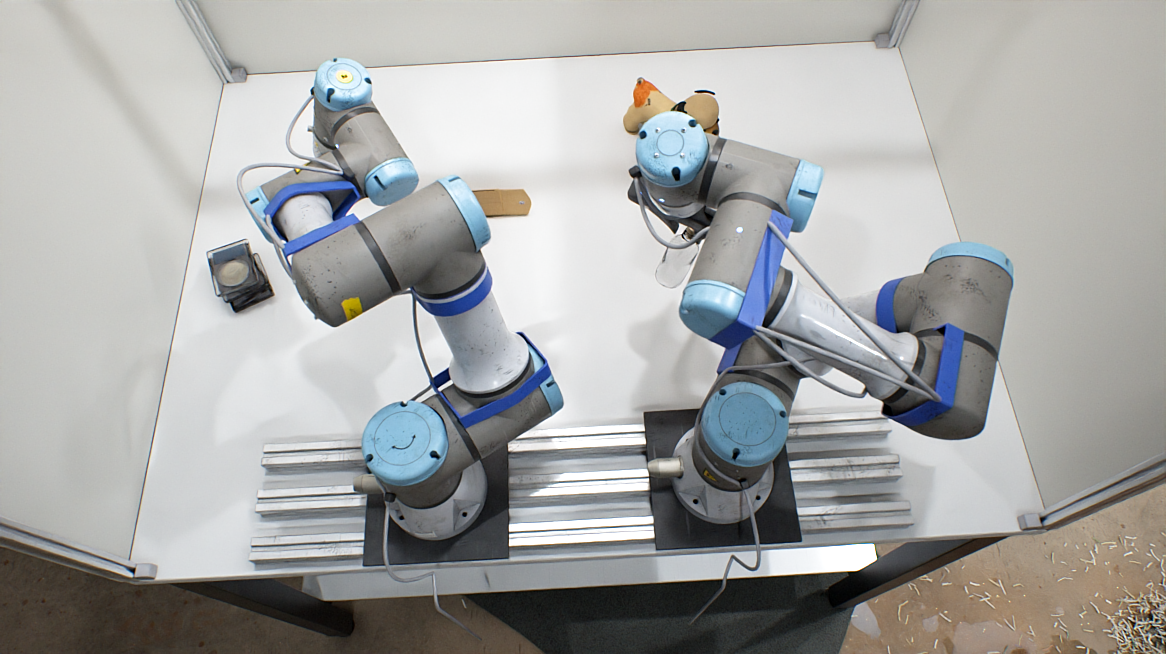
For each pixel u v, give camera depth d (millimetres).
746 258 640
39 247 876
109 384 995
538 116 1332
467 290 751
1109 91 855
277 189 842
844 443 1066
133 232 1069
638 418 1088
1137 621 1752
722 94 1345
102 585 1837
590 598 1797
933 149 1277
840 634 1751
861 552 1606
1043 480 1020
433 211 706
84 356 947
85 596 1826
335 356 1140
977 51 1124
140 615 1805
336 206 879
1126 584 1789
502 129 1321
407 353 1140
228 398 1114
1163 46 774
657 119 686
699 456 895
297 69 1386
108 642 1780
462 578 1600
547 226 1232
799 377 876
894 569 1390
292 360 1138
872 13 1339
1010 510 1020
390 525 993
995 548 1832
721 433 823
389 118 1337
